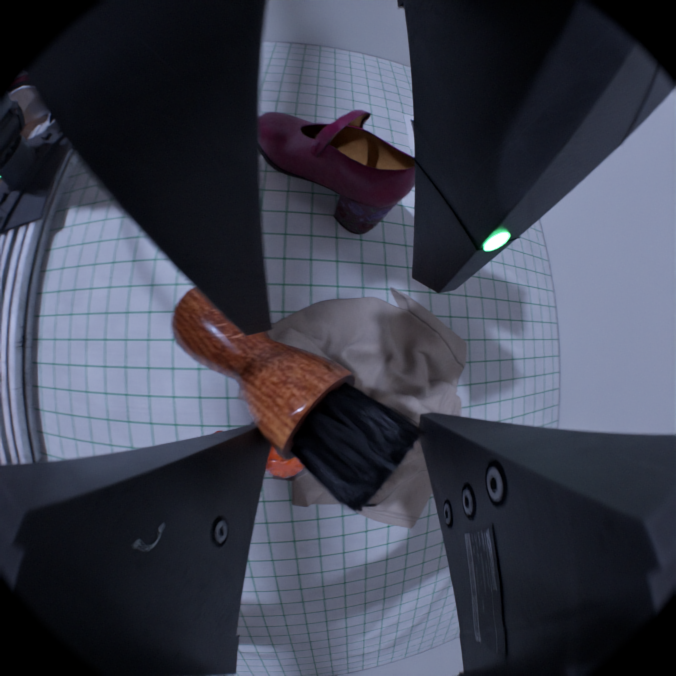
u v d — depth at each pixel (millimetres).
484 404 359
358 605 284
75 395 220
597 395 332
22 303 176
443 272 57
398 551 308
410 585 308
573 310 387
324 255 315
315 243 313
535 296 409
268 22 272
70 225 226
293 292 302
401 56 376
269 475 278
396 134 363
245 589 249
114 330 243
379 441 78
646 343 243
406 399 294
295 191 312
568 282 394
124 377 243
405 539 312
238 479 70
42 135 147
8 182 124
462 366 343
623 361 285
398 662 280
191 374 266
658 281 214
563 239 393
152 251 262
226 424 271
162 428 251
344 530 292
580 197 335
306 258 309
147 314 256
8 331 162
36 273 199
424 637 305
